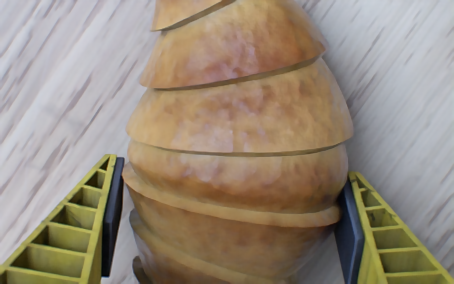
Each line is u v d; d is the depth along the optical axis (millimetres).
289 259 215
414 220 255
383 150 249
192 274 213
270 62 200
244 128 201
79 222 208
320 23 239
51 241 201
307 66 208
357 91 244
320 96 207
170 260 213
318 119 205
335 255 257
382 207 219
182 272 214
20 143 245
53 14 236
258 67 200
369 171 251
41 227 198
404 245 210
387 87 244
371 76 243
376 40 241
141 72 241
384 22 240
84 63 240
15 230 252
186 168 204
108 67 240
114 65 240
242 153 202
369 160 250
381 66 243
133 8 236
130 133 213
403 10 239
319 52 207
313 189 208
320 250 257
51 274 182
